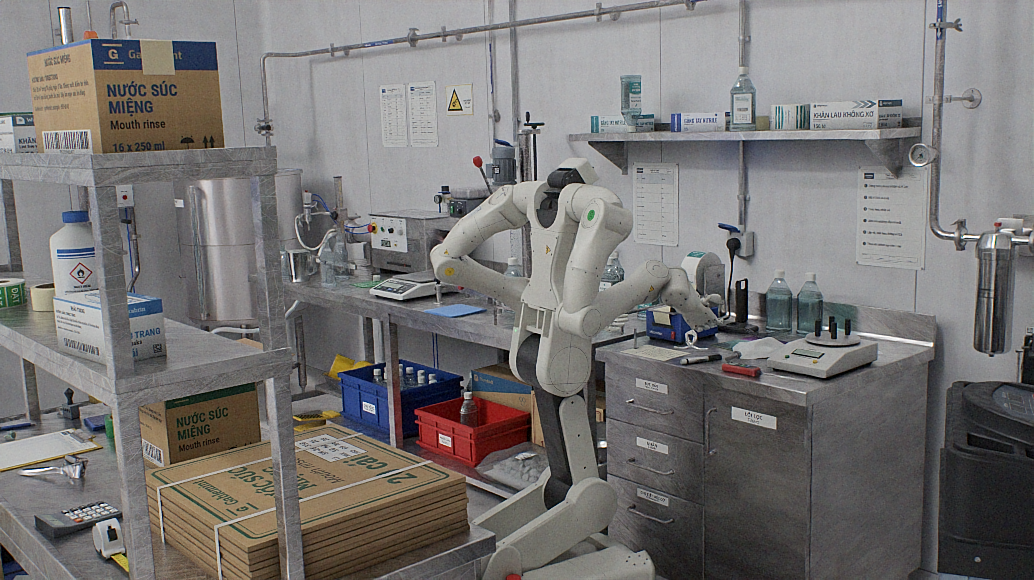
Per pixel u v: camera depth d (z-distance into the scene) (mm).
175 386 1474
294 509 1635
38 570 1834
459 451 3994
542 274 2716
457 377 4482
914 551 3103
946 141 2975
